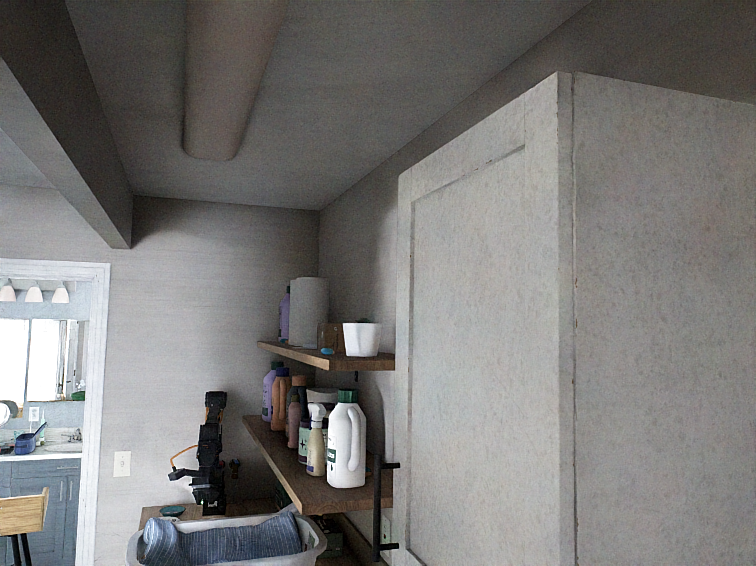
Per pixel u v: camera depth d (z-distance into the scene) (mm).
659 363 611
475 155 758
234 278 2871
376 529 934
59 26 1046
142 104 1590
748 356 652
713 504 622
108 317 2676
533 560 598
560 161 590
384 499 1535
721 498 626
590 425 578
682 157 641
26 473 4211
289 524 1742
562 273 582
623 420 591
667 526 600
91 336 2638
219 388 2813
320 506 1479
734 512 630
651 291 614
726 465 631
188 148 1818
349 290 2443
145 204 2761
